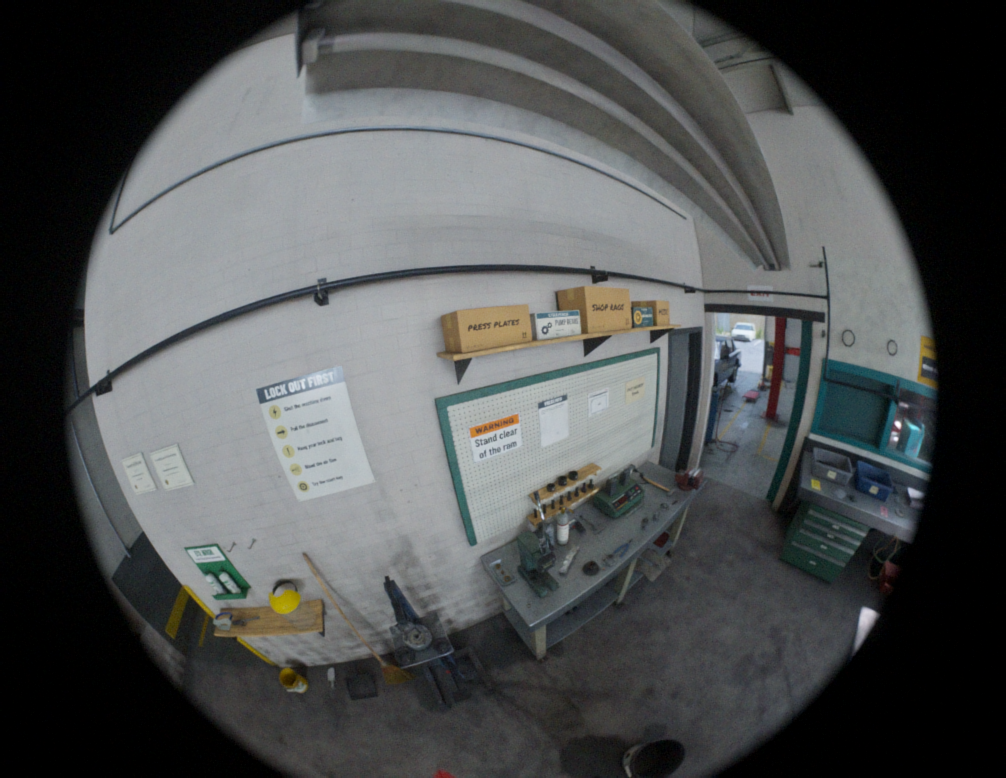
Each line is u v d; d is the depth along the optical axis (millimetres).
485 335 979
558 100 230
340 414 983
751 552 1530
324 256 815
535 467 1517
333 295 875
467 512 1345
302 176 646
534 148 1089
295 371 858
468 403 1234
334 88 121
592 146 329
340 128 617
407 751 483
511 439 1389
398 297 1007
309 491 954
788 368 5579
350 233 841
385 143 768
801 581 865
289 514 913
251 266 658
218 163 352
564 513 1446
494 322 987
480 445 1307
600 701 838
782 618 709
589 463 1759
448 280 1091
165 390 502
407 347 1072
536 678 1127
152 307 382
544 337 1123
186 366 565
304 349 861
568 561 1321
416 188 911
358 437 1037
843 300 830
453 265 996
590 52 108
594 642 1341
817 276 1040
